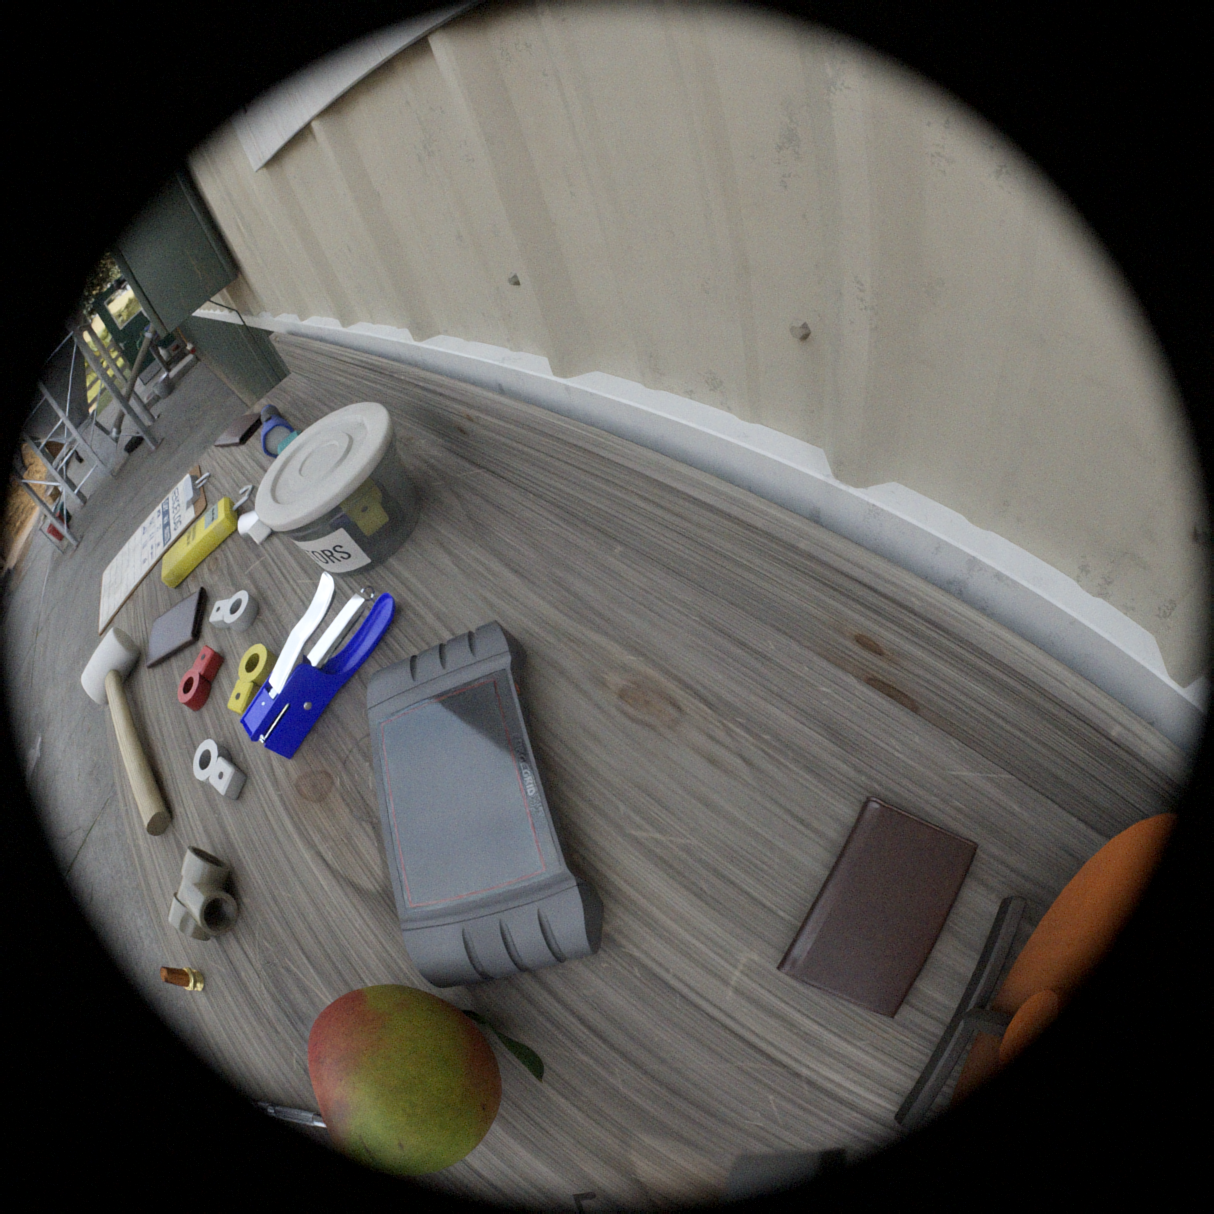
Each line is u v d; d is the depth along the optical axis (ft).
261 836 1.169
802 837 0.930
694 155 0.622
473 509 1.651
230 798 1.226
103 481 13.450
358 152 1.055
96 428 11.150
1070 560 0.657
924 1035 0.625
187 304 2.523
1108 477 0.509
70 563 10.420
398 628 1.453
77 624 8.019
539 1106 0.706
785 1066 0.674
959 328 0.566
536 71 0.605
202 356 14.100
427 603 1.478
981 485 0.717
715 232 0.722
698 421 1.067
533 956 0.812
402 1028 0.609
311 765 1.265
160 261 2.160
